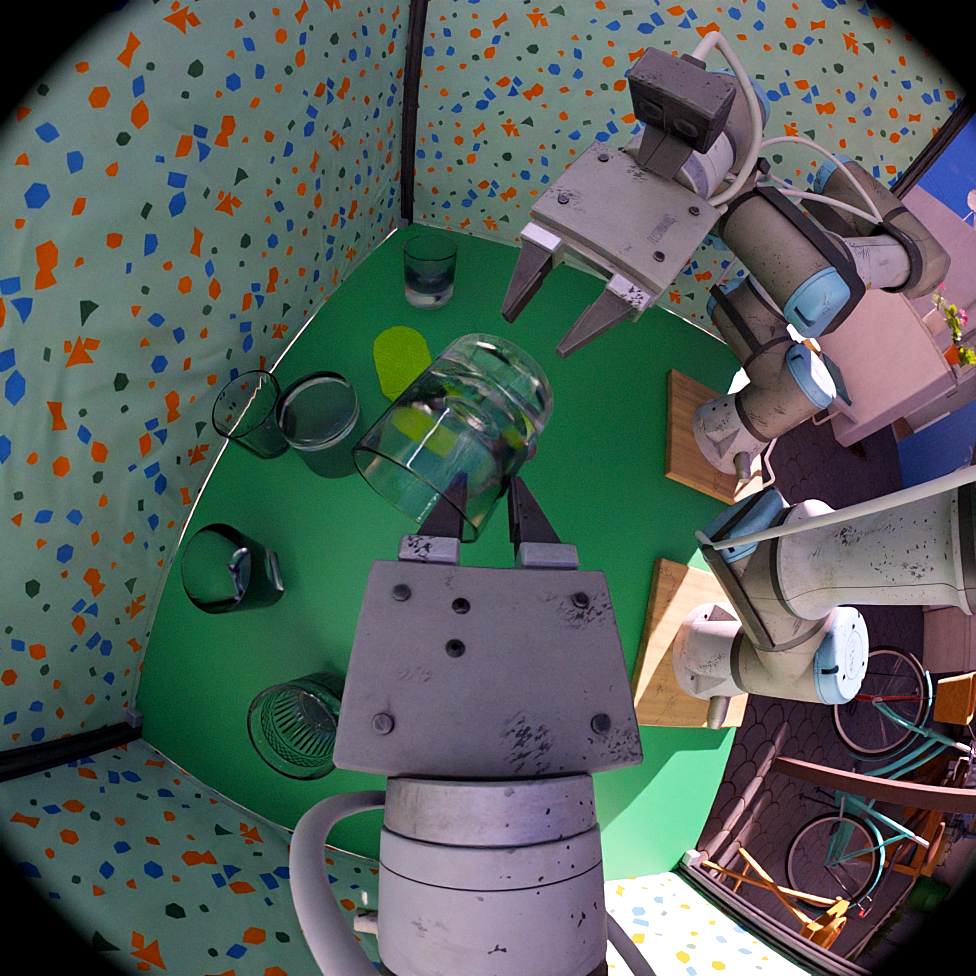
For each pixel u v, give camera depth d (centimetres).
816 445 186.0
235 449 35.6
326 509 35.6
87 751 11.2
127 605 21.9
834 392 28.4
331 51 14.6
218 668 26.8
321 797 24.2
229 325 28.6
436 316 47.8
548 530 14.7
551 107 30.8
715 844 85.3
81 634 15.0
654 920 15.3
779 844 83.1
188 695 24.6
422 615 10.2
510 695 8.6
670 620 36.4
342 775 25.9
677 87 6.1
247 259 26.3
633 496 43.1
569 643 10.0
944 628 133.9
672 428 46.4
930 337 98.1
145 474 23.1
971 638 95.0
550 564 13.1
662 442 47.2
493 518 38.7
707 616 35.0
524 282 16.4
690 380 51.2
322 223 35.0
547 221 15.3
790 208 13.7
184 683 24.9
